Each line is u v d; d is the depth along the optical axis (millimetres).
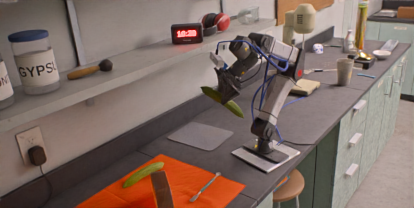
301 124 1700
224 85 1231
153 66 1239
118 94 1466
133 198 1269
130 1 1414
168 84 1686
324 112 1801
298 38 2687
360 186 2664
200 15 1760
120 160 1516
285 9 2380
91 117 1387
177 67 1709
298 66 1394
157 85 1630
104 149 1442
